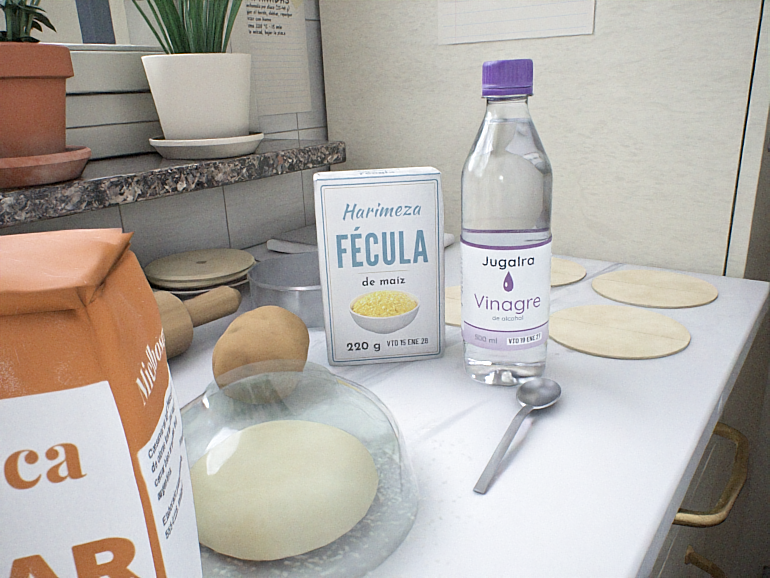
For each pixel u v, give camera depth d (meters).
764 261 0.844
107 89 0.673
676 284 0.660
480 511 0.334
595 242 0.772
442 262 0.489
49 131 0.522
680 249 0.717
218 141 0.643
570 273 0.709
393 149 0.908
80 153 0.534
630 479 0.355
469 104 0.819
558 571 0.292
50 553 0.142
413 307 0.498
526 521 0.325
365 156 0.941
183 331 0.518
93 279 0.138
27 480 0.137
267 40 0.859
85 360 0.139
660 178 0.709
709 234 0.695
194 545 0.190
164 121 0.658
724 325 0.559
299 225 0.967
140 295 0.171
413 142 0.885
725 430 0.592
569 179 0.770
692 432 0.399
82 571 0.146
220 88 0.640
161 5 0.637
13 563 0.141
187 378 0.499
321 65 0.952
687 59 0.662
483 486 0.350
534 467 0.369
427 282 0.493
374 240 0.478
